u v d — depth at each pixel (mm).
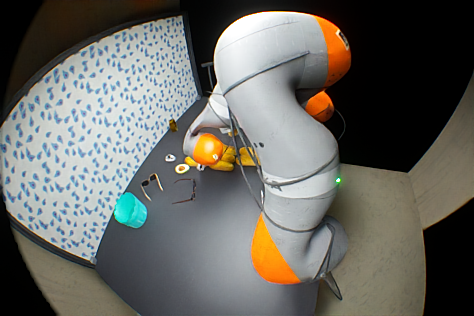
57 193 213
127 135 753
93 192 477
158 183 815
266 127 189
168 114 1148
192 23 1065
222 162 893
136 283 370
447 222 884
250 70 165
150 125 962
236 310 399
